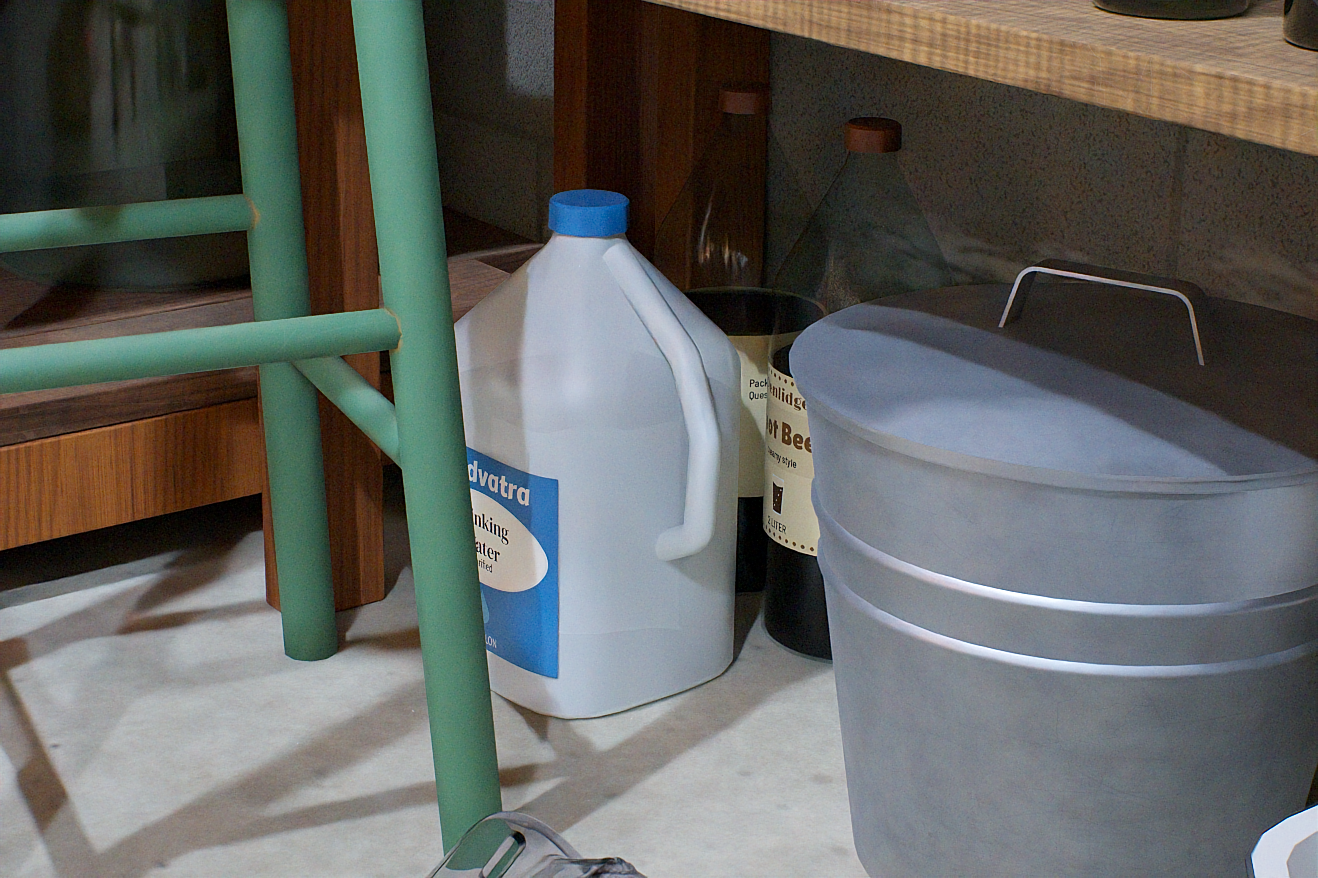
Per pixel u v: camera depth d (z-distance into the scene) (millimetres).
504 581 1325
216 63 2025
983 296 1194
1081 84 859
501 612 1333
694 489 1283
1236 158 1266
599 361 1276
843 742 1175
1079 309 1164
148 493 1487
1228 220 1278
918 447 1019
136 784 1252
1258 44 856
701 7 1026
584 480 1282
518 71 1795
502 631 1336
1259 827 1096
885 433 1028
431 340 1090
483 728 1150
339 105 1369
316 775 1265
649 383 1286
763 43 1543
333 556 1451
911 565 1054
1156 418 1023
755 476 1468
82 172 1987
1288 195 1244
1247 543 1009
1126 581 1012
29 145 1953
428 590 1126
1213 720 1048
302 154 1363
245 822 1216
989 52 893
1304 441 1015
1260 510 1003
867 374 1086
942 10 914
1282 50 845
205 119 2041
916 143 1462
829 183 1534
